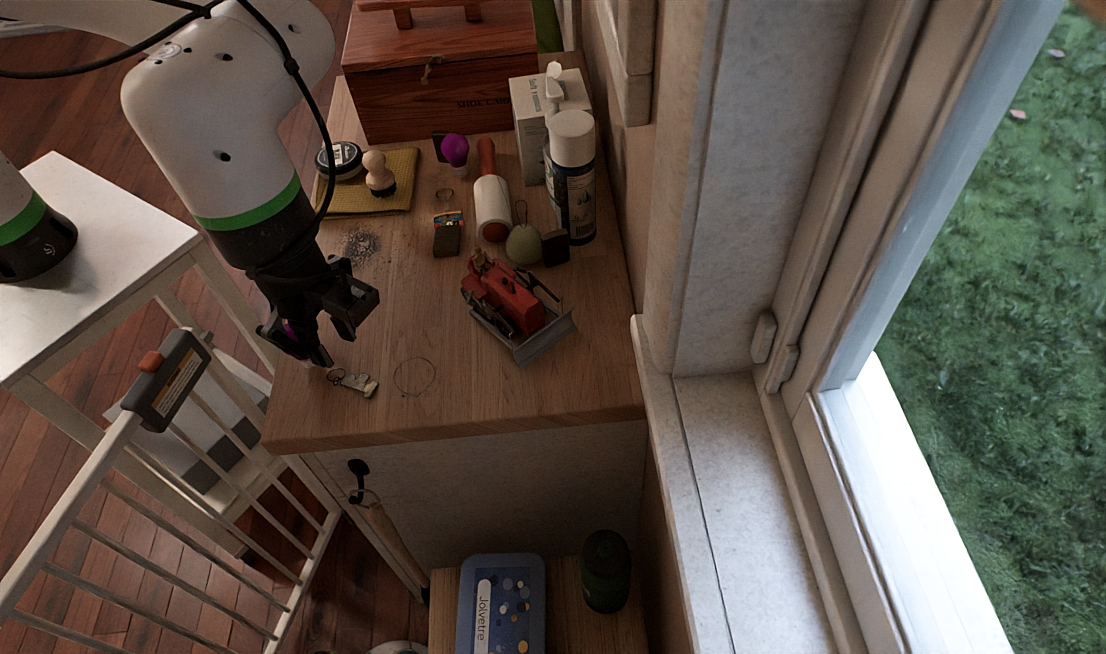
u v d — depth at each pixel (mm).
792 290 519
